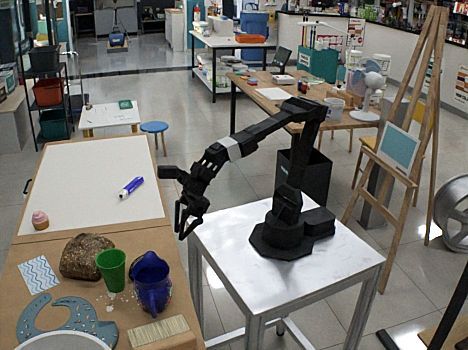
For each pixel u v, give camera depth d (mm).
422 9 9738
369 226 2707
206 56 6071
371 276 1160
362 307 1241
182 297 1029
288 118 1014
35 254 1154
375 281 1197
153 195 1497
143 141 1964
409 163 1943
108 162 1745
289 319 1800
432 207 2343
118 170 1677
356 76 2396
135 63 7567
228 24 5457
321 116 1046
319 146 3725
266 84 3208
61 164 1720
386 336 1818
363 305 1234
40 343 652
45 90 3575
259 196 3086
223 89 5238
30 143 3963
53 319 929
